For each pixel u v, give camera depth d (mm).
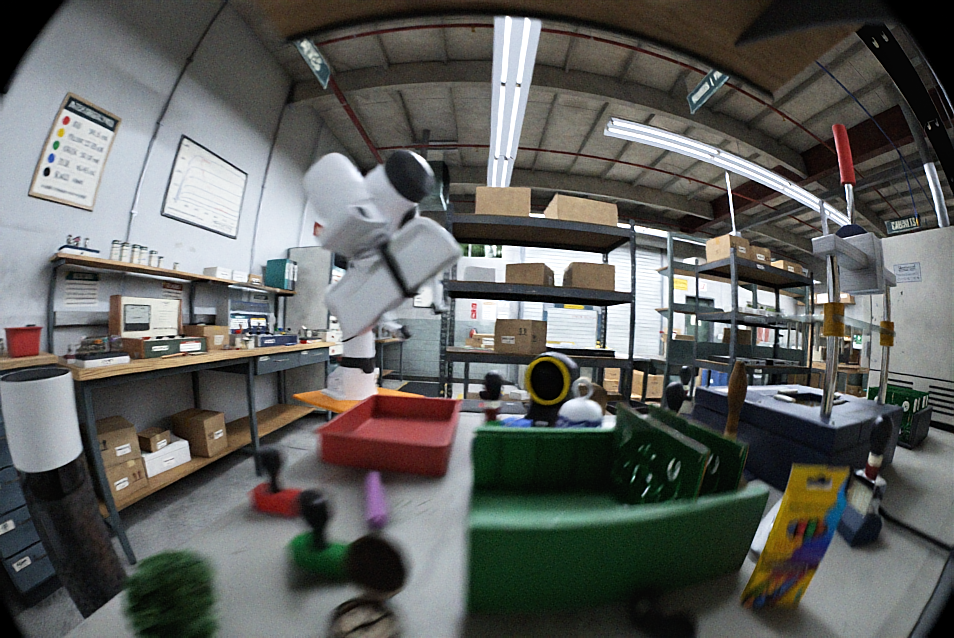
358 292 432
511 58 1639
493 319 6199
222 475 1698
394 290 418
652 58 1945
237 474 1770
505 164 3225
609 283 1934
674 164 3833
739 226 4348
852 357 2928
